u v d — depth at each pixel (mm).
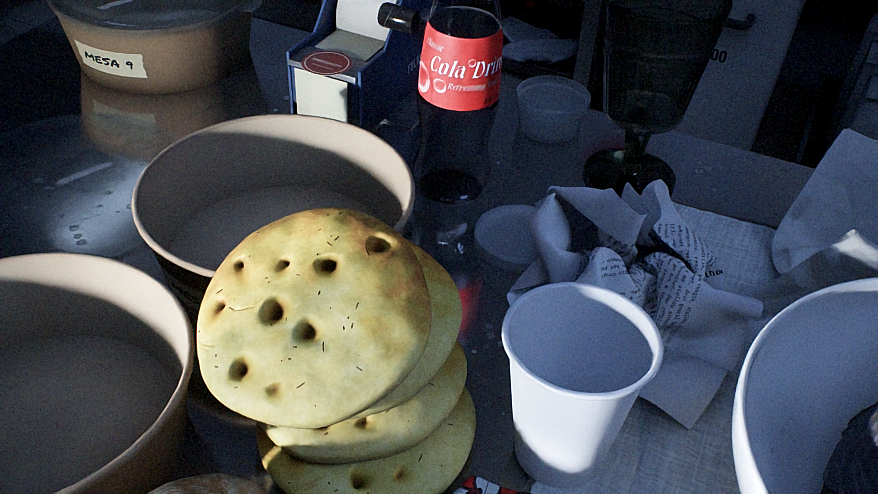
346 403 403
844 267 524
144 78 757
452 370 473
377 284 422
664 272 540
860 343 496
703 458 495
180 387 434
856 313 489
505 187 686
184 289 532
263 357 415
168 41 733
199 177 621
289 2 2935
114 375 511
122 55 739
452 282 472
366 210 640
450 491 472
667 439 504
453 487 474
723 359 546
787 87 2630
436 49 588
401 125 746
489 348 553
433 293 460
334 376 405
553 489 474
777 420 469
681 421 508
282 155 645
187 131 727
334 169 646
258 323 424
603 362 479
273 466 459
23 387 502
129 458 404
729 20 1677
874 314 492
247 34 806
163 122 736
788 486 455
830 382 492
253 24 879
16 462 463
